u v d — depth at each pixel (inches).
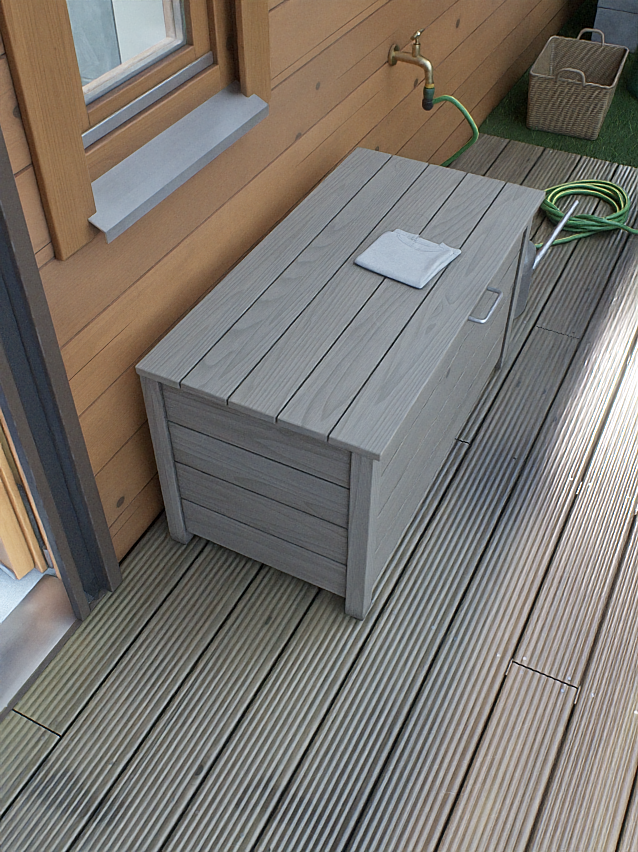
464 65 125.32
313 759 66.40
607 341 102.94
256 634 74.41
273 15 73.05
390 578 78.53
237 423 65.82
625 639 73.95
